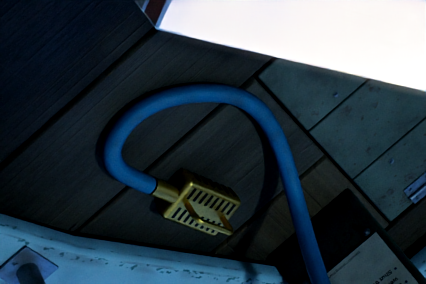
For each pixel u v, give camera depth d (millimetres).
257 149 1302
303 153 1344
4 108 1096
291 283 1392
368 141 1388
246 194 1344
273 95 1293
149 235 1311
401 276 1306
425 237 1579
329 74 1279
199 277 1322
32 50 1068
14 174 1156
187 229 1335
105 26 1089
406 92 1362
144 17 1104
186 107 1208
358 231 1377
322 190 1406
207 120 1237
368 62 522
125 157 1214
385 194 1474
